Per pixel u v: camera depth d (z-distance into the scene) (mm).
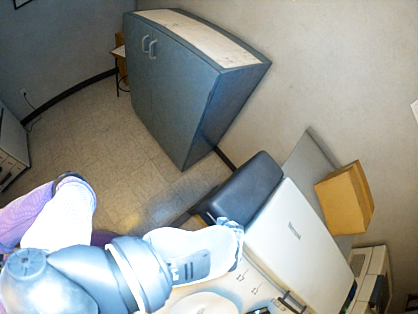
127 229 1032
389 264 327
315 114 629
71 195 135
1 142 480
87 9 742
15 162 664
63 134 1175
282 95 723
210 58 484
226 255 116
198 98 588
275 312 275
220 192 345
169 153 1277
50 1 372
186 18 683
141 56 738
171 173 1345
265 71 698
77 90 1433
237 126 1130
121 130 1390
